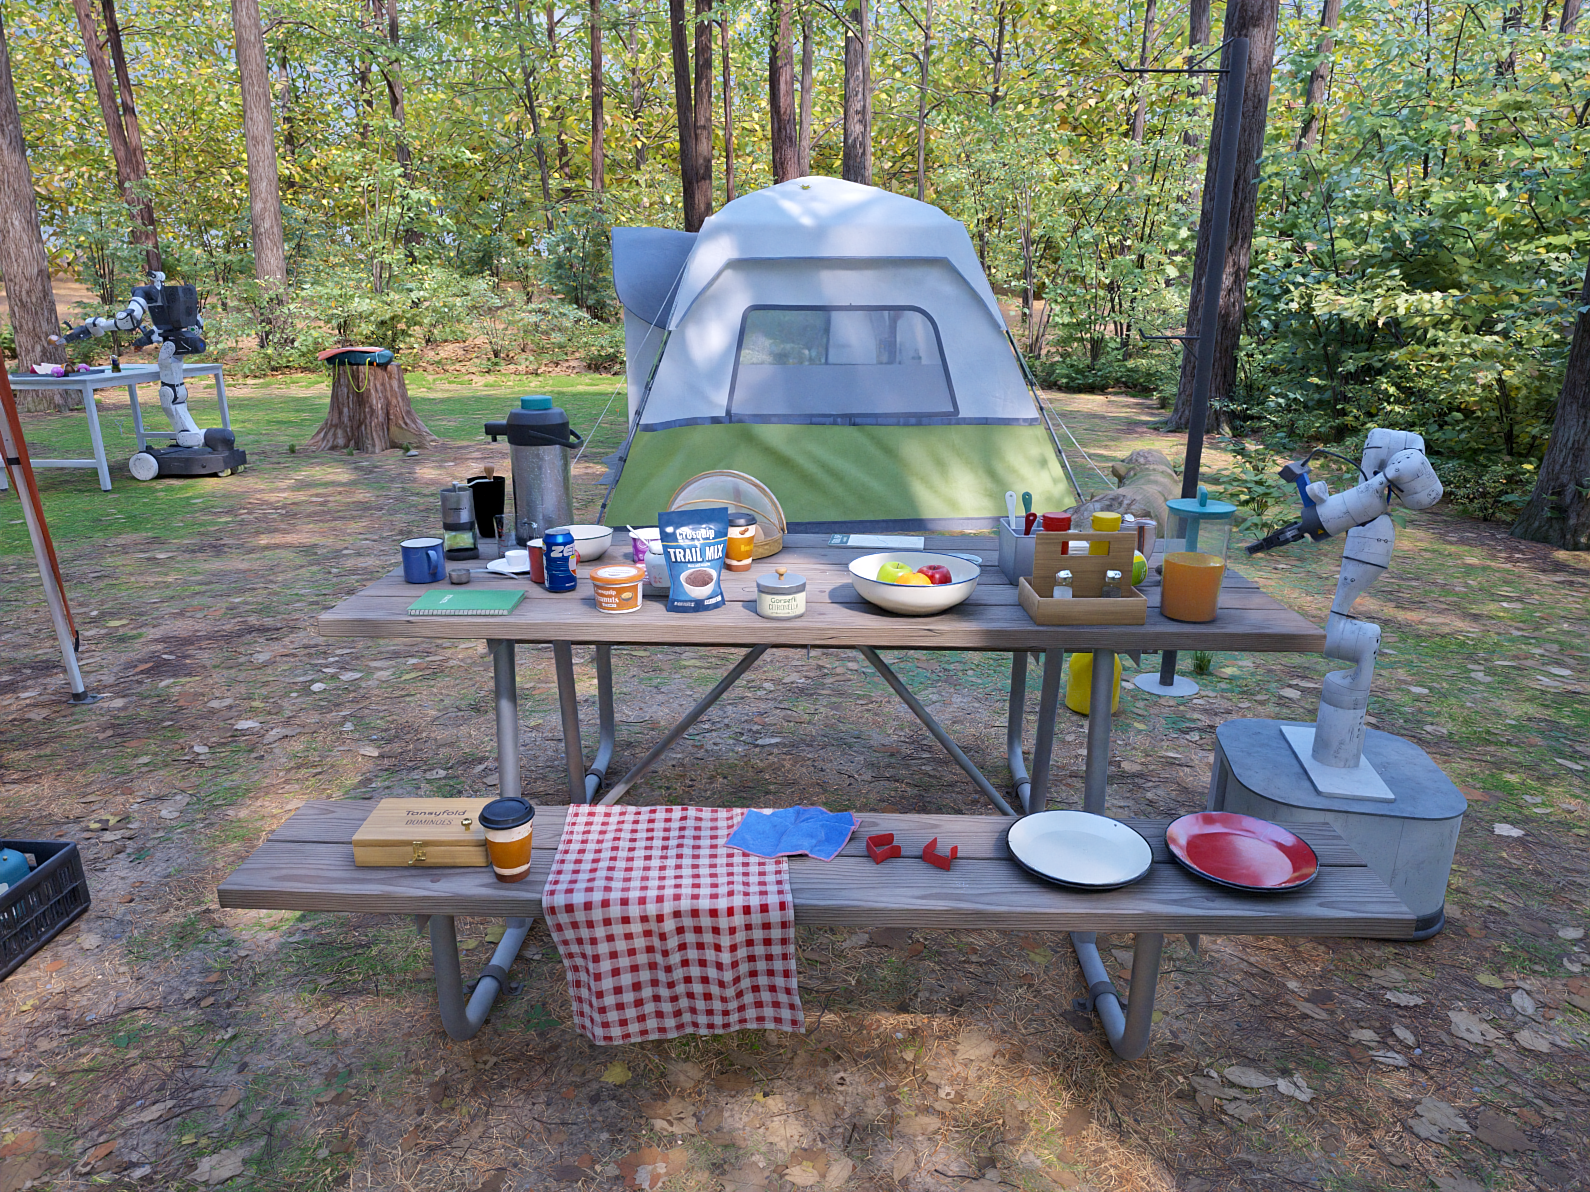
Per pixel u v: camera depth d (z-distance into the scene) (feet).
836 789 9.045
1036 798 8.307
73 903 7.035
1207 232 32.049
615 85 134.701
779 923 4.868
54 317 38.515
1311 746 7.576
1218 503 5.829
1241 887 4.888
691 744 9.944
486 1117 5.386
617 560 7.265
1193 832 5.467
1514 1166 5.079
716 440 18.954
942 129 95.036
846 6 53.995
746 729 10.293
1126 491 16.391
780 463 19.080
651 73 118.832
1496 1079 5.651
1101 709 6.393
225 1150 5.141
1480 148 39.277
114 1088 5.545
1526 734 10.232
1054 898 4.933
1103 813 6.535
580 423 35.229
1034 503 19.523
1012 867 5.202
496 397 44.345
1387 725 10.440
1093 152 104.639
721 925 4.874
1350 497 6.257
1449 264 28.084
